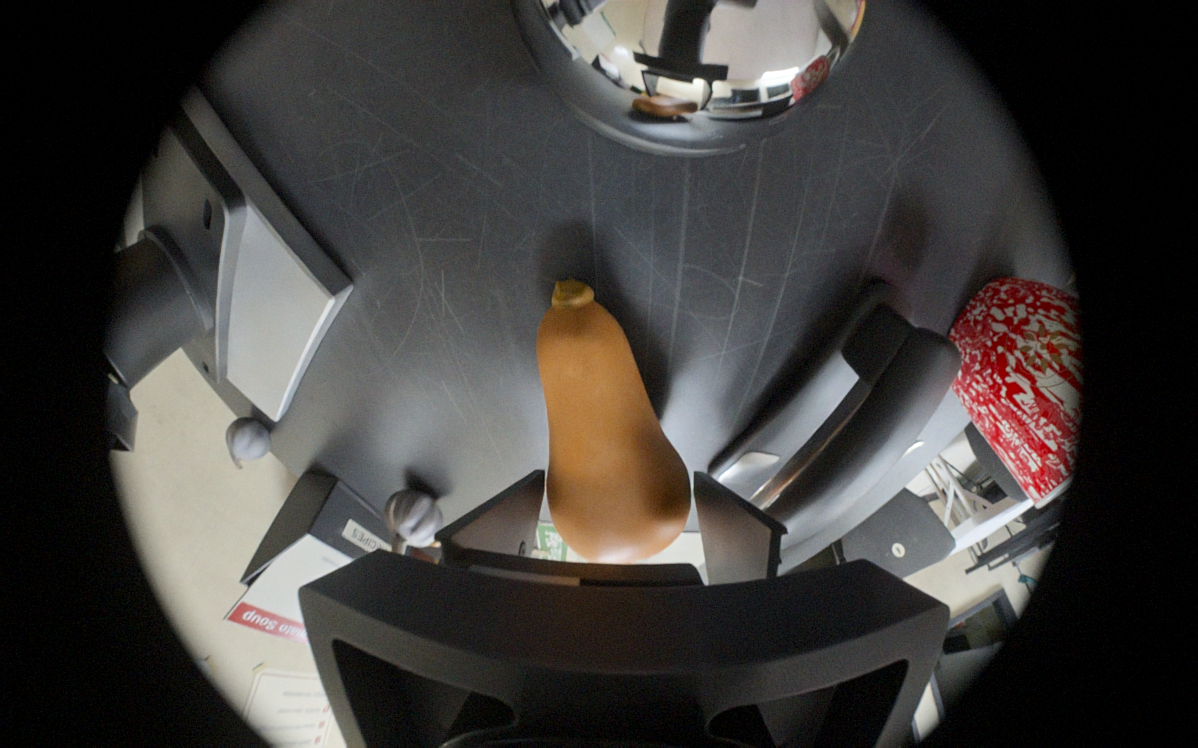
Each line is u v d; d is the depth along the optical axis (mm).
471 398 146
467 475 201
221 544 381
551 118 69
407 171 77
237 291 89
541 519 242
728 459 156
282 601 182
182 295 68
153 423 267
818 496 93
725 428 149
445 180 80
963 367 85
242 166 61
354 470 228
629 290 103
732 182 76
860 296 92
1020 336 54
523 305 110
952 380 65
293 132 62
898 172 62
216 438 427
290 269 83
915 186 63
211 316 86
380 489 248
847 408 97
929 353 63
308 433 196
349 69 53
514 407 147
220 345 104
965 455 1481
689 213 84
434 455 187
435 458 190
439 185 81
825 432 105
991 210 56
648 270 98
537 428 157
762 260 91
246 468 504
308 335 105
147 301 50
